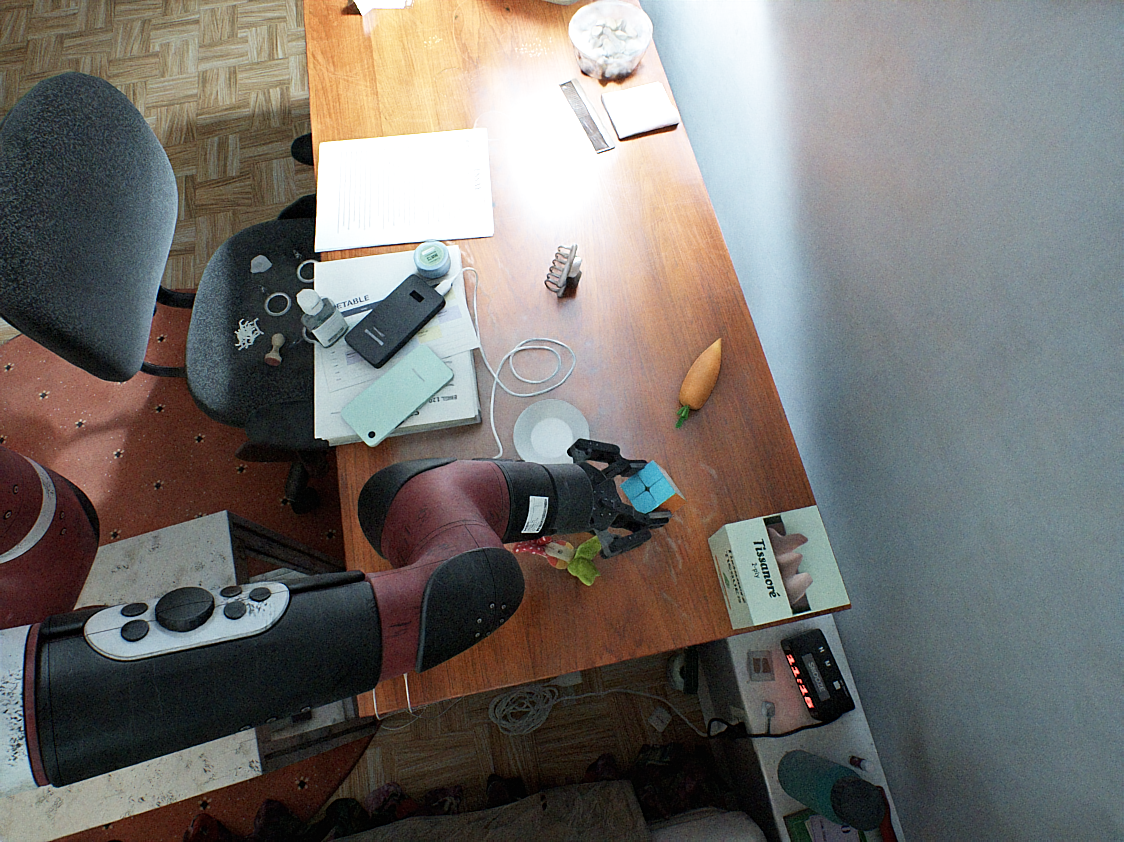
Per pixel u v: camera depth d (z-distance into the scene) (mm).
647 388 943
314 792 1400
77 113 1011
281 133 2078
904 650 909
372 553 859
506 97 1147
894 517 872
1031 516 623
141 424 1712
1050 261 546
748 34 1021
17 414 1724
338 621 416
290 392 1282
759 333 1220
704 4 1169
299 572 1360
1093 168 489
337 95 1152
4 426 1712
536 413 919
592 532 709
